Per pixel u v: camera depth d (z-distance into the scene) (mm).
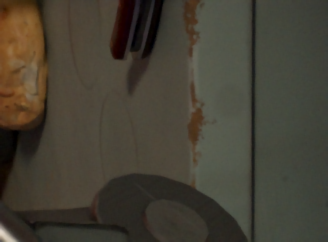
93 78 364
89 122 378
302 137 282
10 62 447
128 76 312
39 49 448
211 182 259
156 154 288
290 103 277
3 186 680
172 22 261
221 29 250
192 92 252
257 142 276
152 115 289
